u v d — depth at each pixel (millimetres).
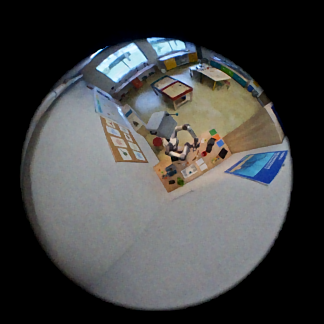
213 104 1497
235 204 273
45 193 130
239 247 84
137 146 1599
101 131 829
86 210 348
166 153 1069
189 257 187
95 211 399
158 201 1162
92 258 178
